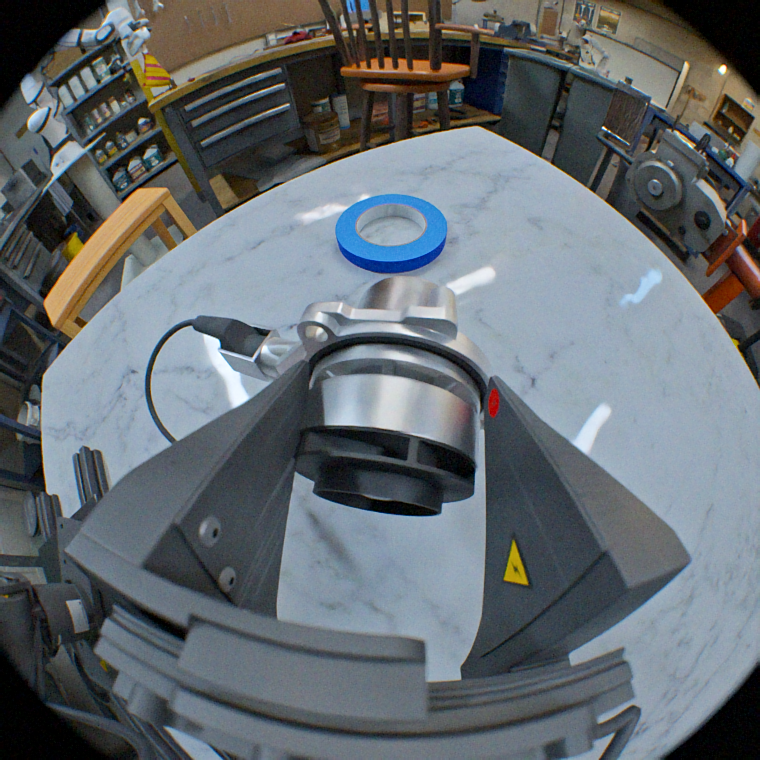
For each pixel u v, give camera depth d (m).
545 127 0.862
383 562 0.193
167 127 1.003
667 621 0.132
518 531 0.064
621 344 0.249
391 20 0.431
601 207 0.342
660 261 0.298
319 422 0.086
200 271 0.317
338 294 0.284
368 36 0.726
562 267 0.289
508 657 0.051
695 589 0.137
